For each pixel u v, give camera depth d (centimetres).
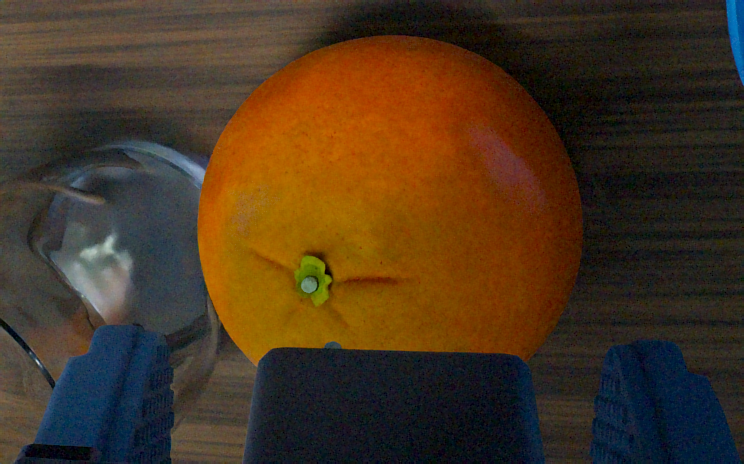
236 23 39.2
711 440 22.2
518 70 36.1
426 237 30.6
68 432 23.2
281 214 31.5
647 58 34.6
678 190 35.1
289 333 31.7
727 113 34.1
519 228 31.1
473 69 32.8
